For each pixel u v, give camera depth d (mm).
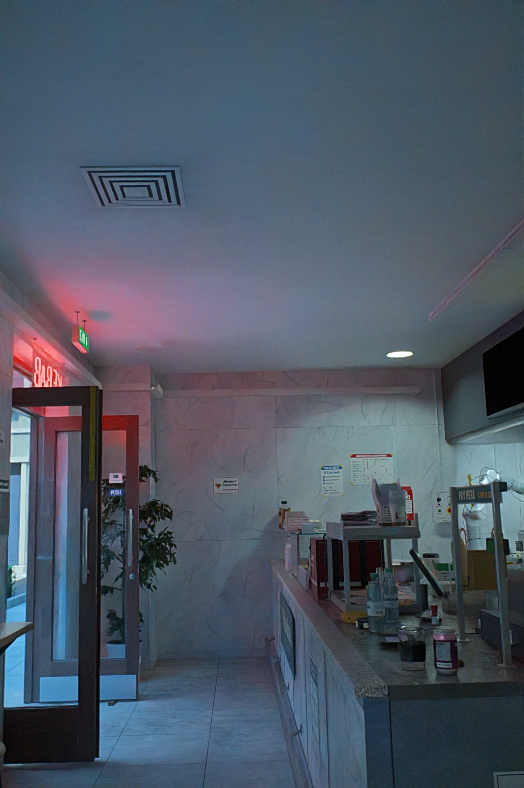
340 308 5198
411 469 7380
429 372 7539
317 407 7446
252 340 6104
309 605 3620
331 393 7386
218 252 4019
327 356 6814
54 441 5736
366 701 1938
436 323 5688
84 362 6520
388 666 2180
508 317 5560
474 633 2680
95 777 3896
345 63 2343
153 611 6902
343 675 2139
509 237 3827
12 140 2771
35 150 2851
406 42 2245
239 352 6551
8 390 4320
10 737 4128
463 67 2380
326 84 2456
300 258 4146
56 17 2094
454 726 1944
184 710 5182
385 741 1924
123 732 4689
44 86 2428
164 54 2275
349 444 7399
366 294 4874
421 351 6696
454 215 3588
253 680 6045
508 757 1936
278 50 2269
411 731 1938
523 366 5233
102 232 3694
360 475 7351
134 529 5642
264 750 4269
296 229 3717
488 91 2521
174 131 2735
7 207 3369
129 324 5494
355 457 7378
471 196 3372
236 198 3332
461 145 2894
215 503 7266
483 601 3290
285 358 6858
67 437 5826
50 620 5530
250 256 4094
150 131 2730
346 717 2271
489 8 2101
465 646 2462
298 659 4101
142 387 6901
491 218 3636
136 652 5503
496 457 7426
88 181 3109
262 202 3382
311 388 7387
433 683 1958
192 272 4342
